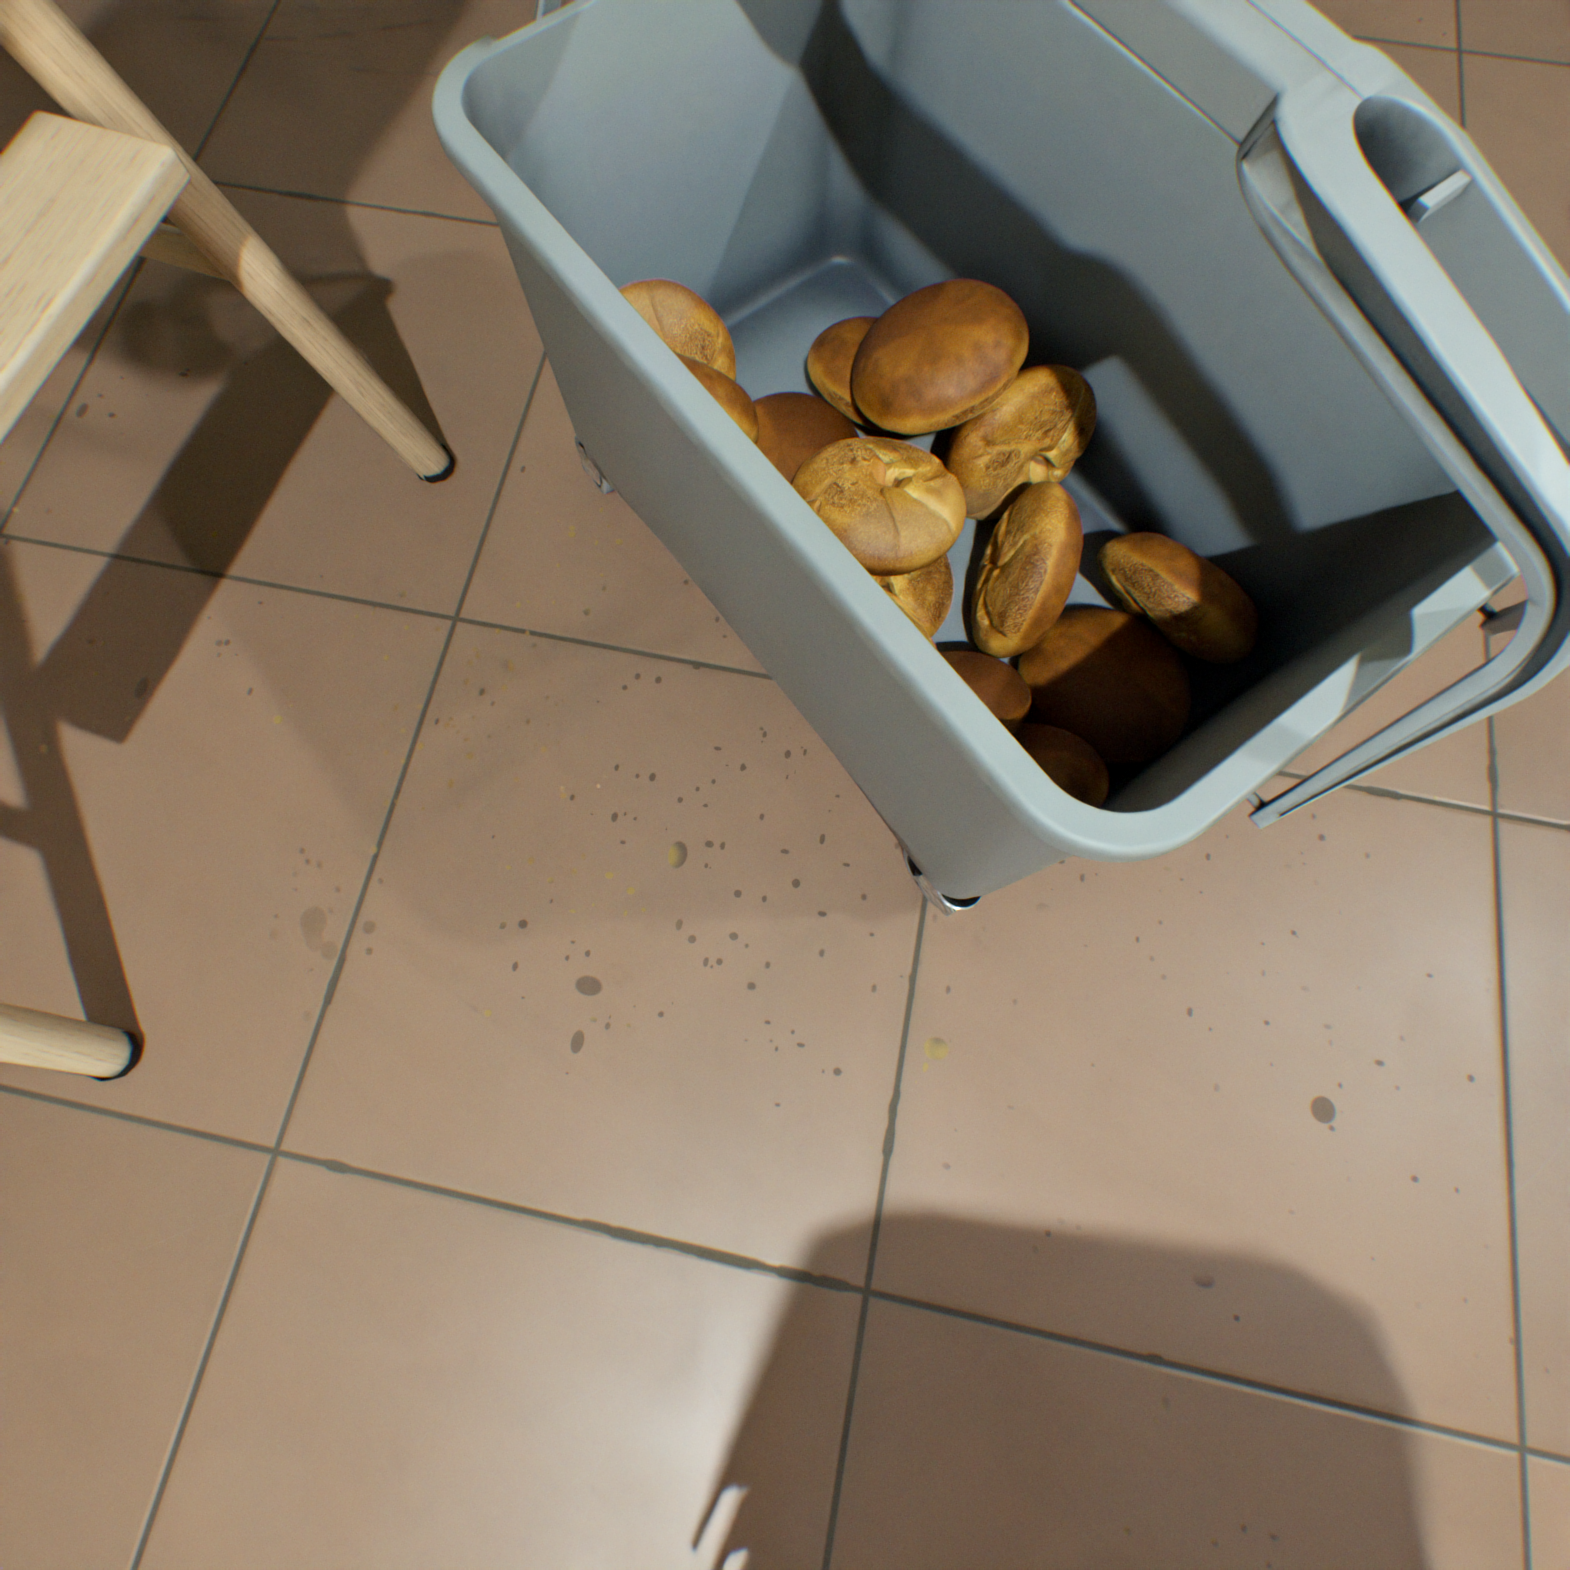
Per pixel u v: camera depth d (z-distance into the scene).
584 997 0.610
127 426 0.757
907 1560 0.513
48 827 0.652
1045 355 0.571
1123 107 0.434
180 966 0.621
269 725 0.673
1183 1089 0.586
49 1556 0.521
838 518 0.507
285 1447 0.535
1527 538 0.243
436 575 0.709
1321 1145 0.575
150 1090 0.597
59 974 0.620
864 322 0.593
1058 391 0.518
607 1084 0.593
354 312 0.789
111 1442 0.537
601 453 0.595
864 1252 0.561
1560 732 0.656
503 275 0.799
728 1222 0.567
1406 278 0.231
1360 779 0.647
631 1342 0.548
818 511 0.514
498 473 0.737
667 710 0.672
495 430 0.750
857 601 0.335
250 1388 0.544
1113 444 0.567
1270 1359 0.540
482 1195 0.574
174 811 0.654
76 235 0.404
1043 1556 0.513
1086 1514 0.519
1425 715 0.282
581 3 0.434
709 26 0.479
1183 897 0.624
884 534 0.501
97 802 0.657
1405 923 0.616
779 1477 0.526
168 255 0.536
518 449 0.744
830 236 0.657
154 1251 0.568
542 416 0.753
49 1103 0.595
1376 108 0.238
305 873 0.639
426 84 0.873
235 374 0.771
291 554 0.717
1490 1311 0.546
